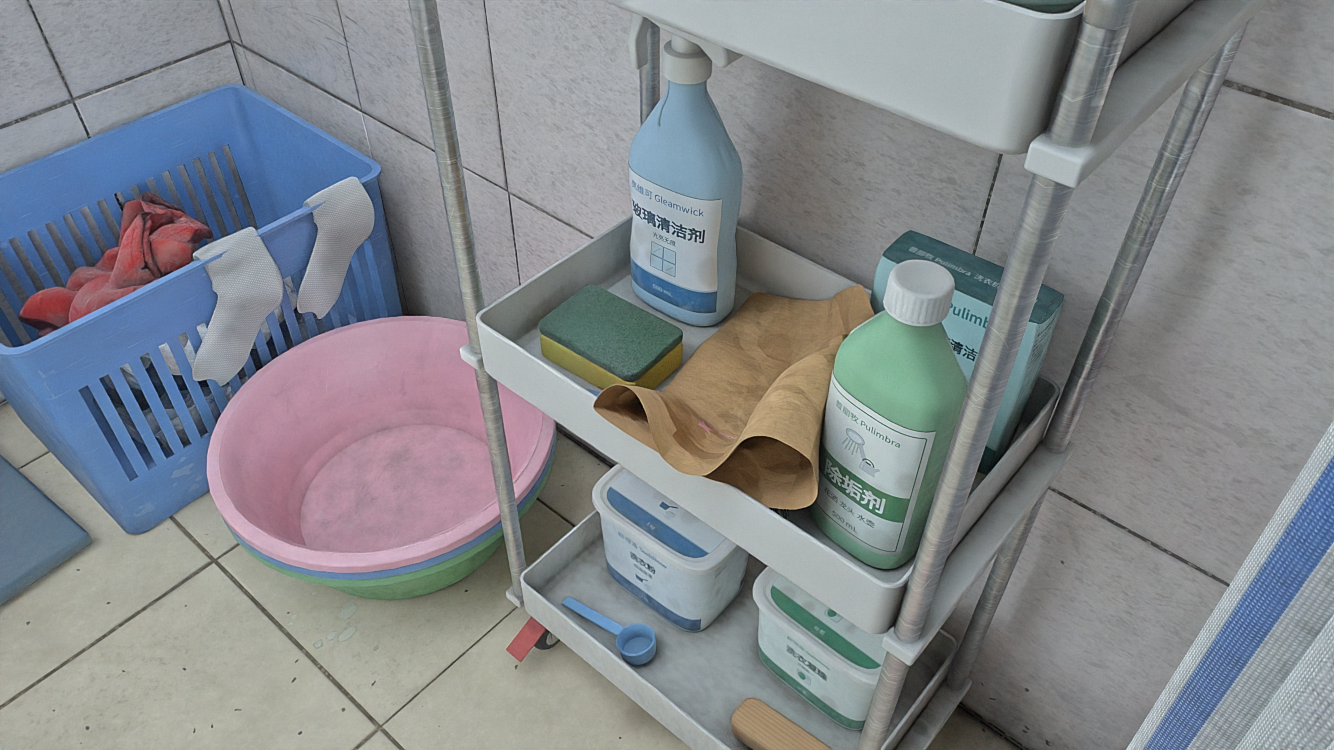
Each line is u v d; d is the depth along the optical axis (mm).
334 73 1151
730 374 737
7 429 1243
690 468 599
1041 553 797
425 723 967
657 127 691
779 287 801
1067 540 770
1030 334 588
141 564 1098
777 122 740
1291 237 539
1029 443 658
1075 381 636
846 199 736
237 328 1078
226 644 1027
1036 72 336
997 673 919
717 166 686
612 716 973
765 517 592
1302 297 552
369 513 1119
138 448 1218
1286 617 300
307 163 1247
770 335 776
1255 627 310
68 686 992
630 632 943
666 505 919
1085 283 639
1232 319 586
